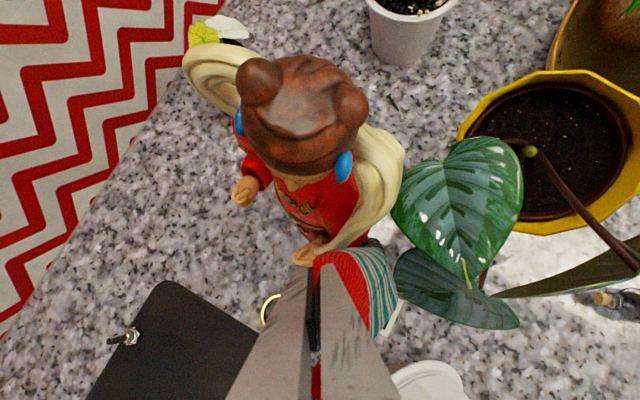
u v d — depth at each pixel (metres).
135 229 0.471
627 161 0.282
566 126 0.300
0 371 0.440
